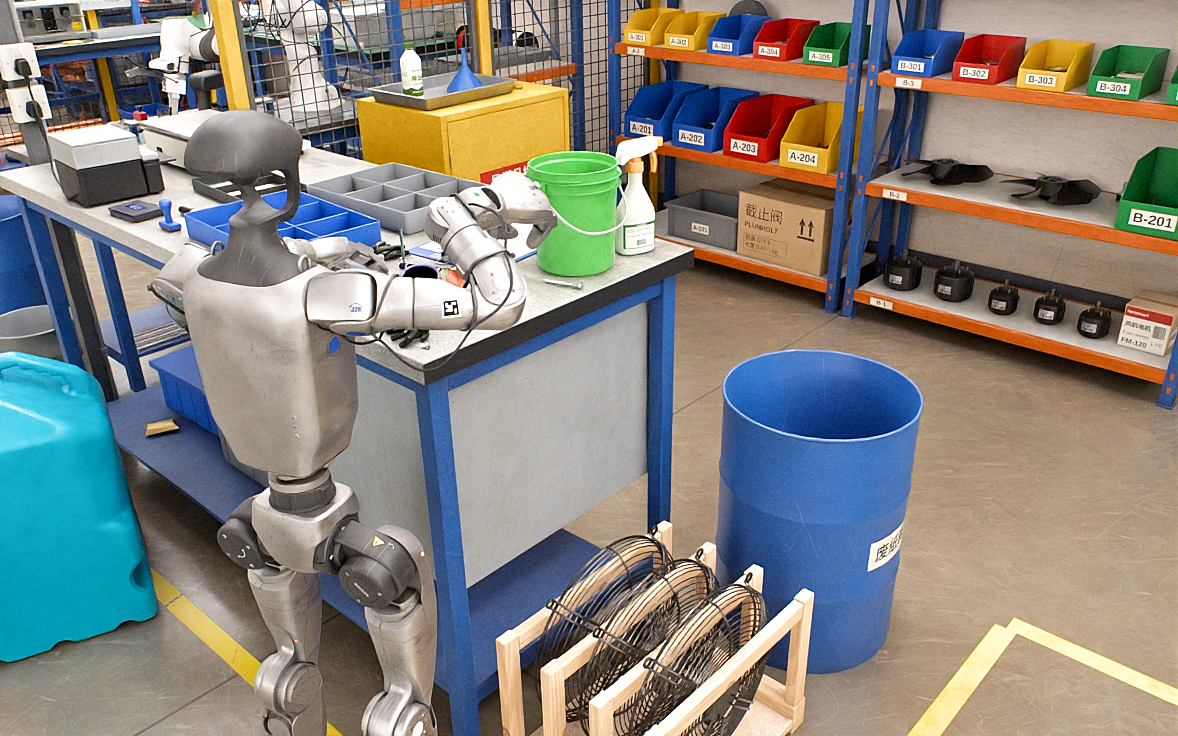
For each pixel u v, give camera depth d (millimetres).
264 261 1231
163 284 1317
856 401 2255
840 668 2152
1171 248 3026
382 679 2158
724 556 2185
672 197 4850
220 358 1286
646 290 1960
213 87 2843
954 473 2866
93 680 2169
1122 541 2560
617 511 2720
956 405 3235
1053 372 3438
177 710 2085
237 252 1233
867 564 2040
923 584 2418
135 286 4336
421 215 2095
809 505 1959
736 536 2112
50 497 2114
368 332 1240
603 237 1831
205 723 2052
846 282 3849
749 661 1742
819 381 2275
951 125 3838
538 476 1935
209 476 2610
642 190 1909
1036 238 3766
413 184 2359
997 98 3223
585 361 1940
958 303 3701
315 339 1246
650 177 4889
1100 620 2290
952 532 2608
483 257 1270
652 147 1886
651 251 1968
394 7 3631
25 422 2064
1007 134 3706
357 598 1437
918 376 3427
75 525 2164
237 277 1229
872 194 3646
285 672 1635
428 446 1644
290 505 1397
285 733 1676
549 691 1709
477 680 1923
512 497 1893
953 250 4010
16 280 3509
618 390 2052
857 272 3816
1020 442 3016
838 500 1946
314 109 3757
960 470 2880
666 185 4826
